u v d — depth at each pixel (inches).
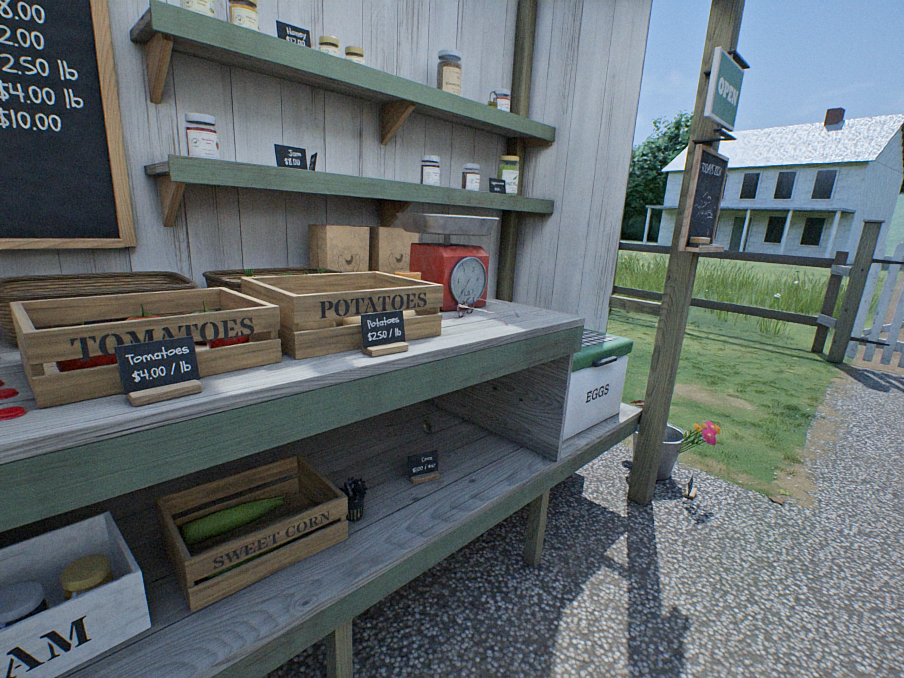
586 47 69.89
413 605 52.34
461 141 72.48
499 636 48.93
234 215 51.12
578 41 70.62
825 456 93.59
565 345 48.11
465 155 73.77
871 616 53.52
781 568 60.97
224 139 48.64
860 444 99.98
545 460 55.05
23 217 38.49
